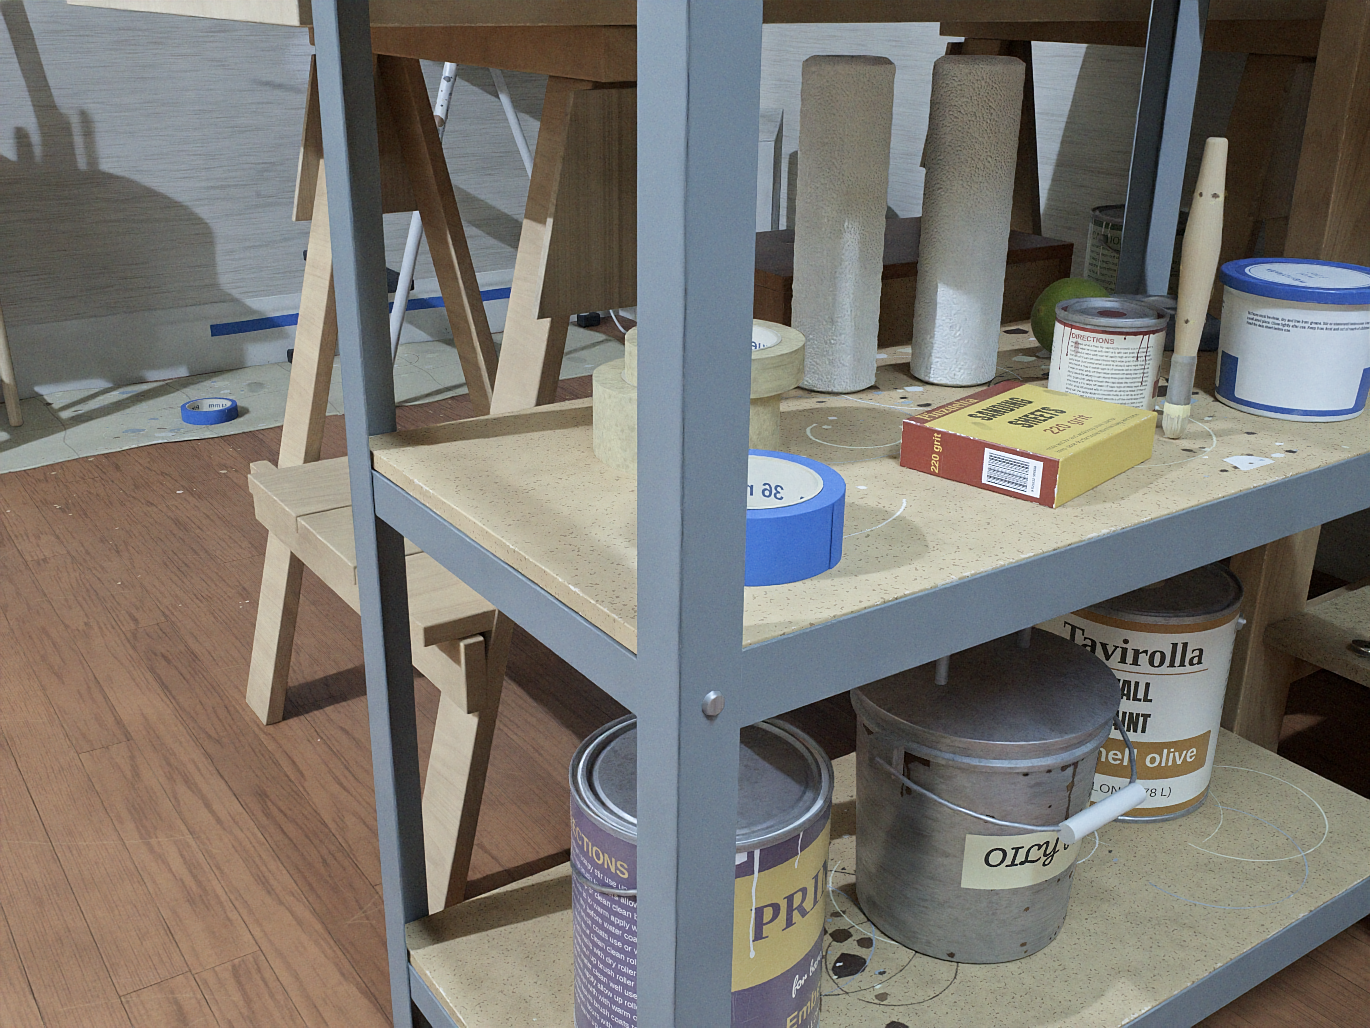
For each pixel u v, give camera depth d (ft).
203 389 8.946
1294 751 4.891
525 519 2.445
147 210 8.838
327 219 4.599
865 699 3.112
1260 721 4.608
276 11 2.781
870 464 2.748
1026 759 2.976
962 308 3.193
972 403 2.811
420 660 3.853
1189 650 3.584
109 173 8.641
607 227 3.422
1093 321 2.901
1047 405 2.805
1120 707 3.655
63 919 3.939
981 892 3.126
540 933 3.303
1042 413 2.752
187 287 9.131
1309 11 4.531
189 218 9.003
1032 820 3.055
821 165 3.024
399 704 3.135
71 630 5.665
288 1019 3.574
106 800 4.507
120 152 8.640
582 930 2.831
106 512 6.904
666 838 2.054
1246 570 4.369
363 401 2.740
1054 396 2.866
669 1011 2.158
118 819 4.407
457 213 4.775
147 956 3.796
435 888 3.871
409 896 3.321
